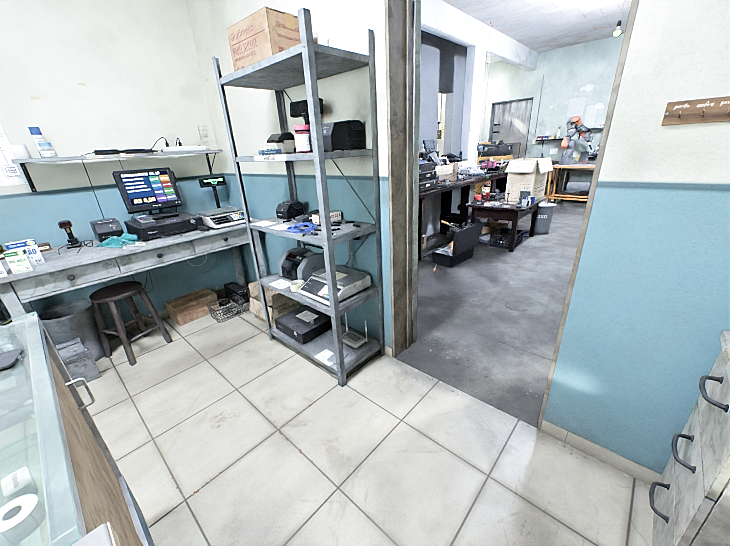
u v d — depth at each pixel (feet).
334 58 4.360
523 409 5.287
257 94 7.036
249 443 4.971
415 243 6.290
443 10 12.504
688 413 3.540
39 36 6.218
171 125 8.175
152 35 7.488
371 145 5.343
